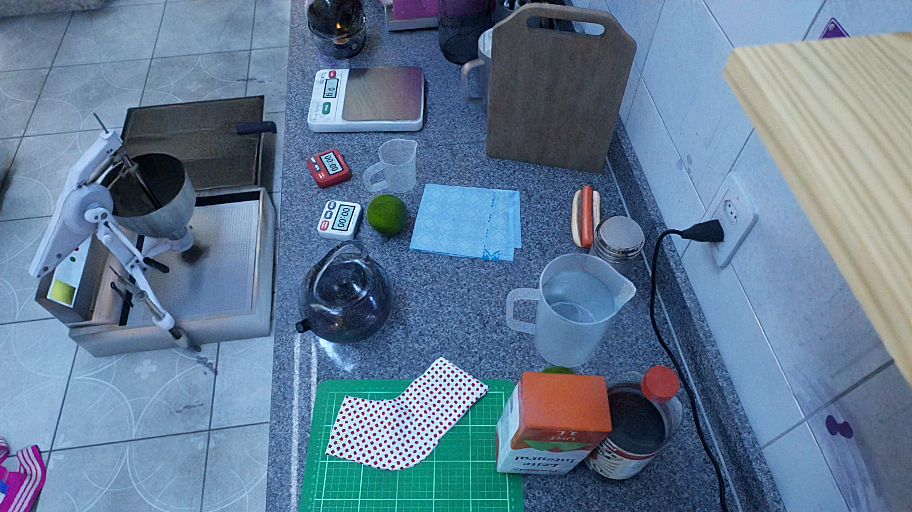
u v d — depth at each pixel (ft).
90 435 5.698
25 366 6.117
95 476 5.481
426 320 3.064
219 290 6.143
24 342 6.275
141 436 5.688
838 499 2.024
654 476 2.610
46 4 9.581
